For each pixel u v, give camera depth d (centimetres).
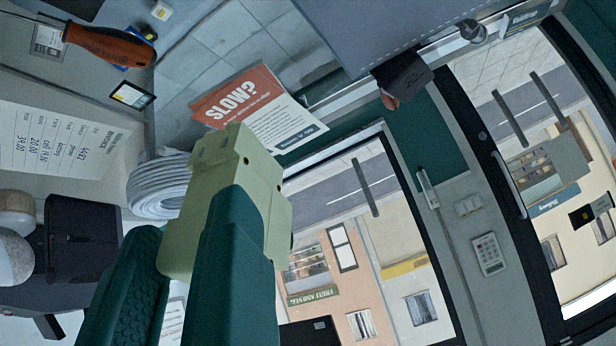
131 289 8.4
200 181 13.2
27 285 30.5
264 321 6.9
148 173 31.4
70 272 28.0
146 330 8.2
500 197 112.1
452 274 114.9
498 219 109.8
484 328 101.9
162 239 11.0
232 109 29.4
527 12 25.4
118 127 25.1
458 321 115.6
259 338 6.2
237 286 6.4
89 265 31.5
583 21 97.0
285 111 33.6
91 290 41.9
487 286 106.0
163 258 10.2
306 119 37.3
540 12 25.7
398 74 25.5
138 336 7.7
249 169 13.4
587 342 75.1
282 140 41.0
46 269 25.0
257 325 6.4
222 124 31.4
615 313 72.0
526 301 95.5
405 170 135.1
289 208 16.7
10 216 22.9
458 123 127.4
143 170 31.6
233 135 13.2
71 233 30.5
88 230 33.7
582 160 95.9
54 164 25.1
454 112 129.2
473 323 104.9
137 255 9.6
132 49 15.7
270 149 42.5
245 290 6.8
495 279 104.9
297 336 147.5
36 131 19.4
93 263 32.3
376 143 343.9
